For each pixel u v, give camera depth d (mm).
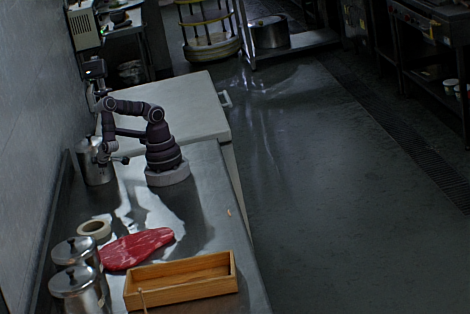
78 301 1899
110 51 7210
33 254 2190
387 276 3516
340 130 5327
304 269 3728
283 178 4772
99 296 1942
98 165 2750
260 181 4799
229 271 2121
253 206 4491
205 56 7600
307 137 5328
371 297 3386
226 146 3259
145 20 7146
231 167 3296
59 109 3240
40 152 2632
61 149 3074
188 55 7707
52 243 2358
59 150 3023
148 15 7133
